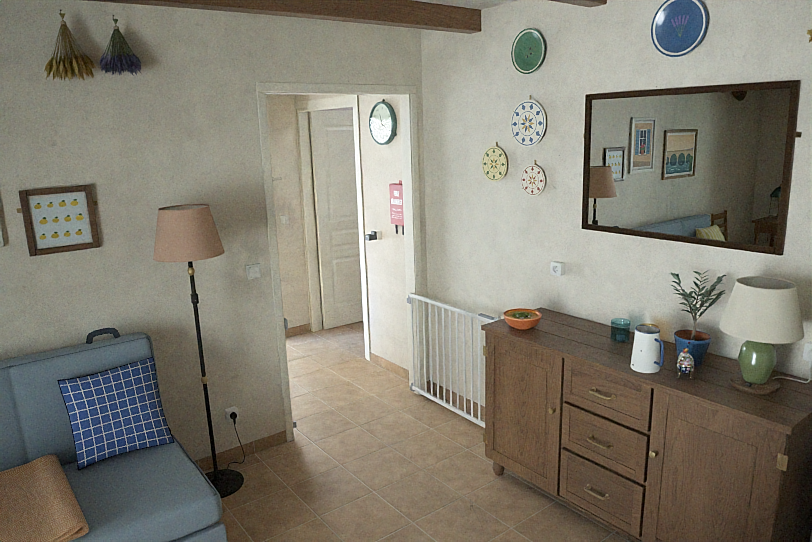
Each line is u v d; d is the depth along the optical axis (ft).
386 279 14.878
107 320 9.534
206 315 10.538
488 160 11.278
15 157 8.394
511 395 9.756
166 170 9.716
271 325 11.352
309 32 10.833
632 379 7.773
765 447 6.546
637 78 8.669
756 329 6.777
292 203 17.648
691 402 7.194
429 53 12.220
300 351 16.996
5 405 8.282
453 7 10.491
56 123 8.640
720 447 6.990
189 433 10.696
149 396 8.962
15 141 8.361
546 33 9.823
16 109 8.302
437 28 10.516
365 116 14.443
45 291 8.916
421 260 13.351
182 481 8.156
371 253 15.234
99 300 9.411
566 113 9.779
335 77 11.308
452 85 11.835
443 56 11.901
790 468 6.601
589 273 9.945
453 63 11.707
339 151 17.998
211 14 9.728
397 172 13.778
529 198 10.727
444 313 13.244
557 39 9.670
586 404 8.520
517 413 9.711
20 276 8.678
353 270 19.003
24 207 8.507
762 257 7.678
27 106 8.378
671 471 7.579
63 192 8.788
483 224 11.788
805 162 7.086
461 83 11.623
